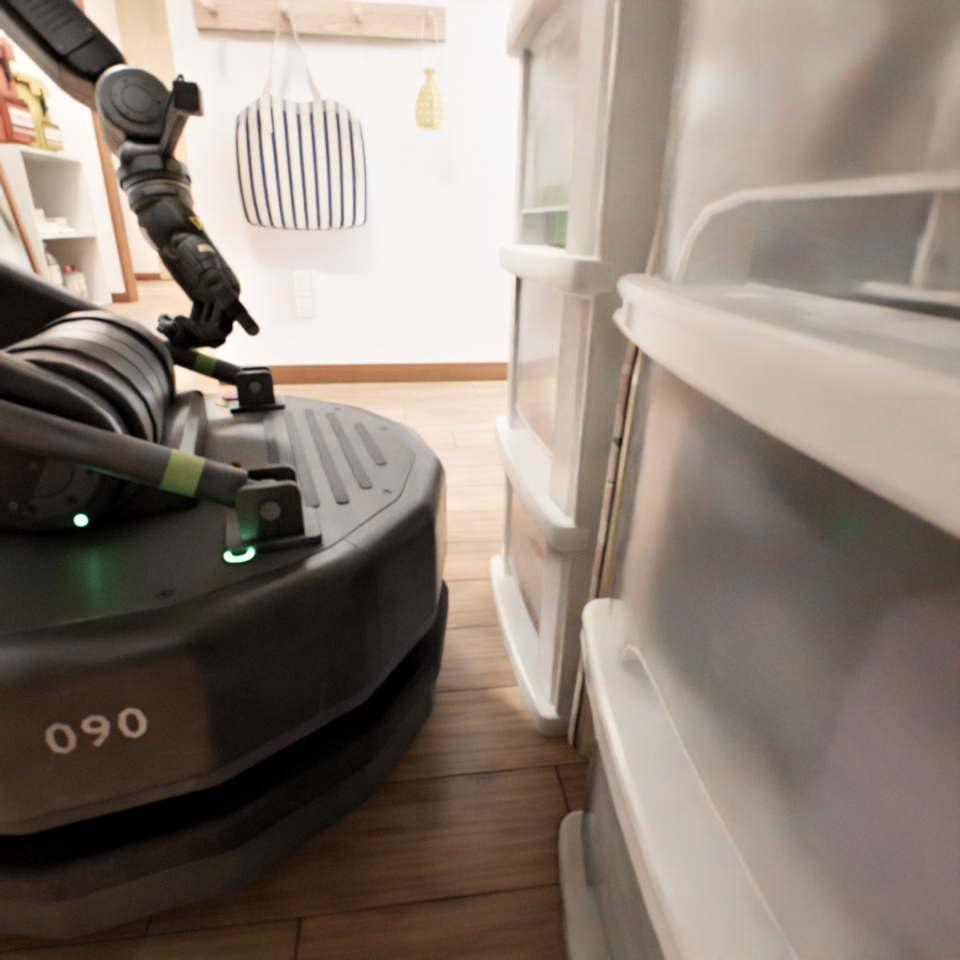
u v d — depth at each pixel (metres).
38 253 2.734
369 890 0.434
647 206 0.392
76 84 0.545
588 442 0.453
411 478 0.501
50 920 0.358
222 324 0.584
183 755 0.336
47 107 2.907
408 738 0.508
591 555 0.493
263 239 1.619
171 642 0.313
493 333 1.806
